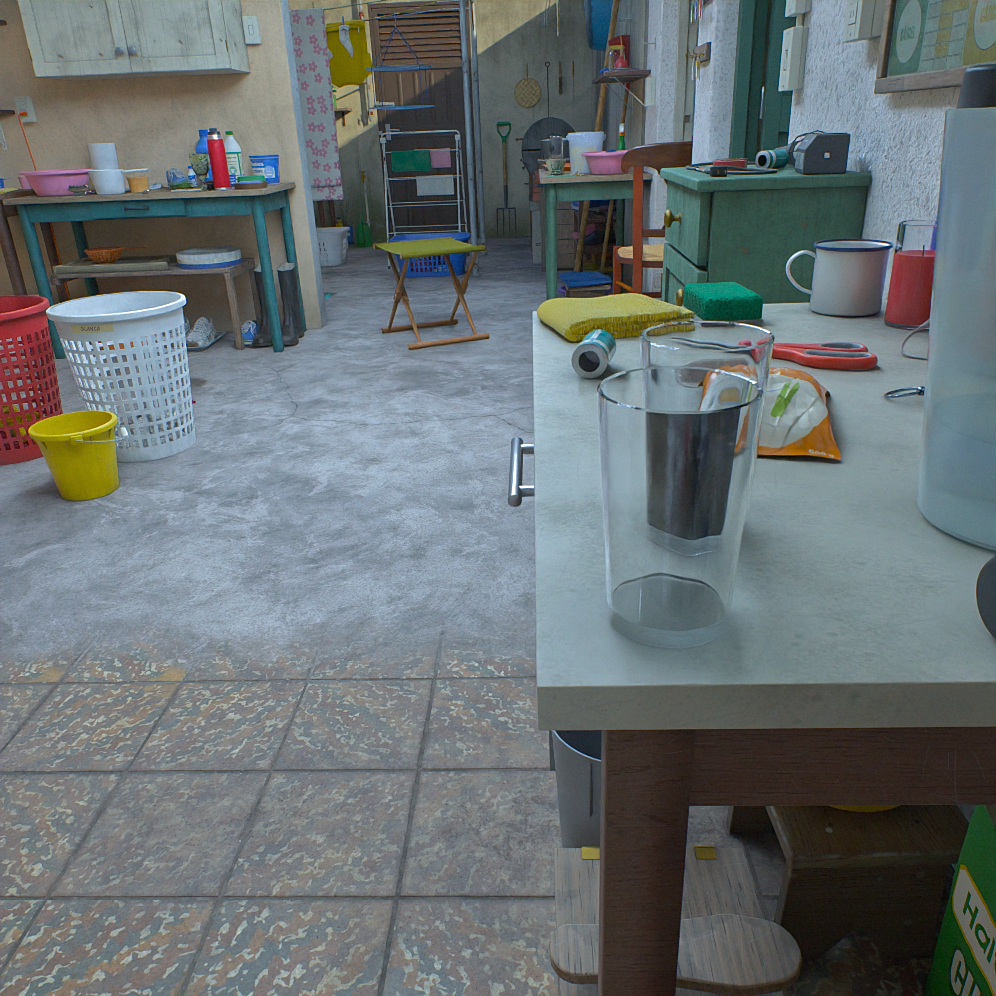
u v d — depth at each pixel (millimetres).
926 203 1197
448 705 1528
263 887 1172
